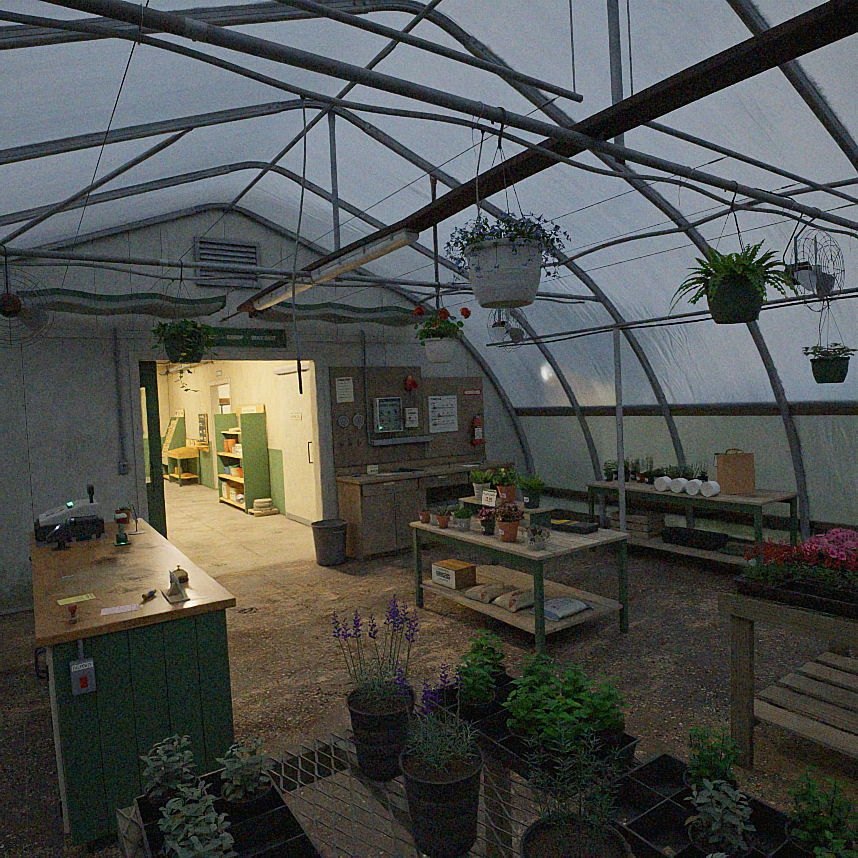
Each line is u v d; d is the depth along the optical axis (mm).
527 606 4311
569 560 6271
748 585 2591
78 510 3963
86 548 3616
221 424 11114
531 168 2442
